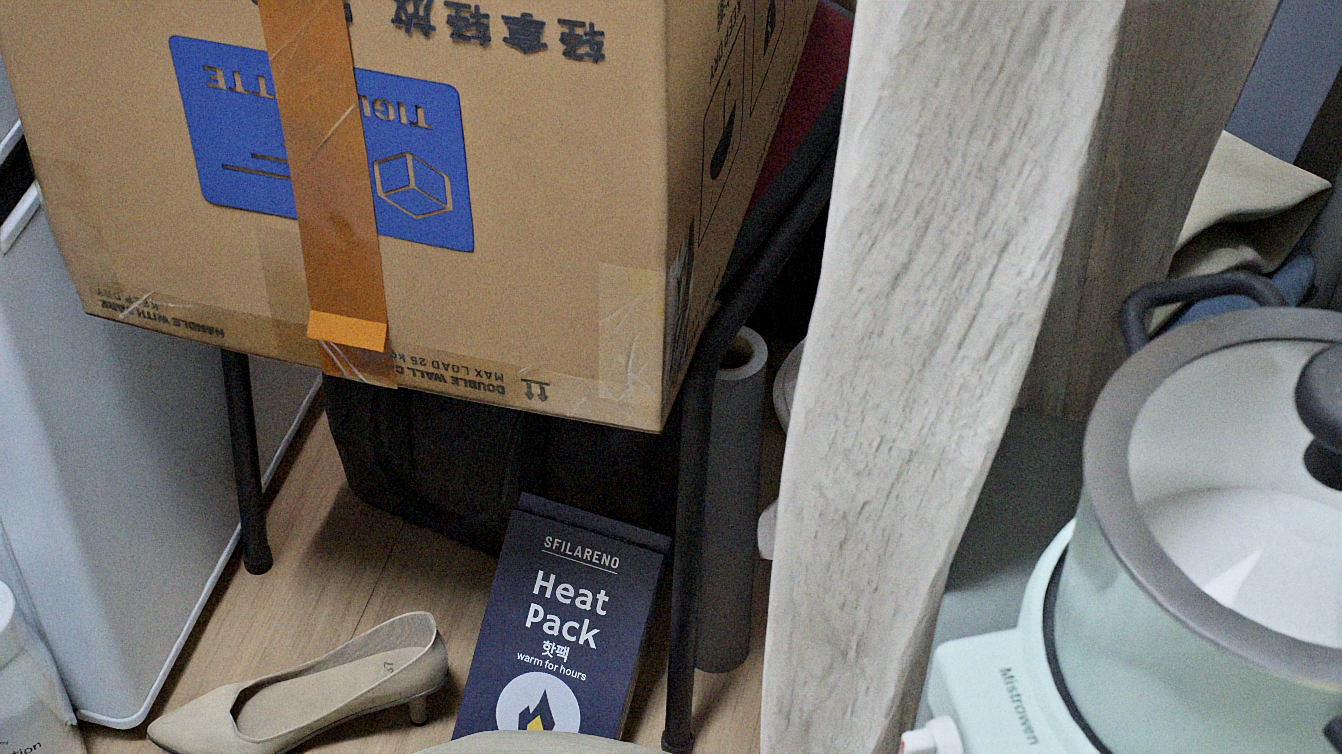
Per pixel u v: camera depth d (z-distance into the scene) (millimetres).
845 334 692
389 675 1518
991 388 688
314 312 1212
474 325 1185
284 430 1764
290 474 1792
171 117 1126
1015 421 821
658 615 1687
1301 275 1427
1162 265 948
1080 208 837
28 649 1433
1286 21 1499
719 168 1195
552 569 1554
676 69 1027
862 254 661
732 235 1315
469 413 1599
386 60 1049
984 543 777
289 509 1764
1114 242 1033
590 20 995
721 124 1173
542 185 1084
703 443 1357
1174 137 905
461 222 1122
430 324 1195
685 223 1129
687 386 1327
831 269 674
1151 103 937
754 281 1357
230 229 1181
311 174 1126
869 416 716
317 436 1823
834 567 801
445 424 1617
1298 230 1416
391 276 1173
